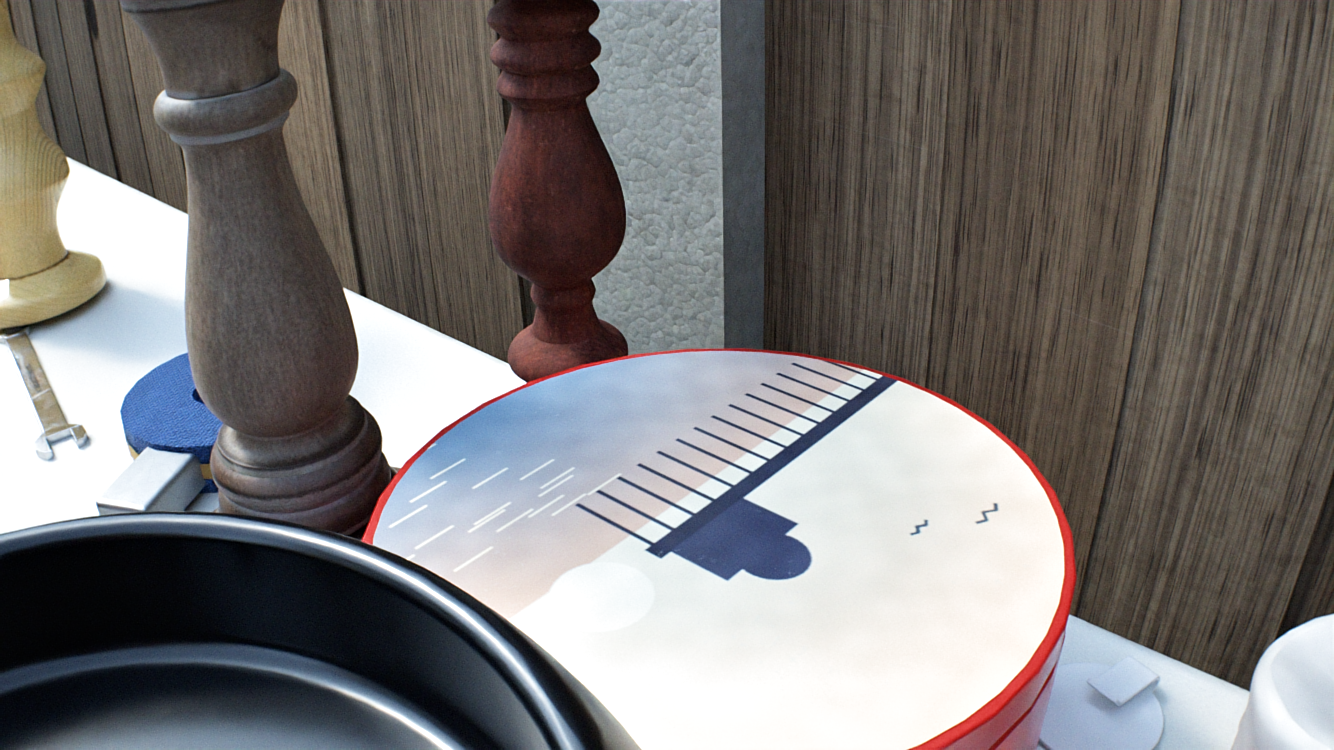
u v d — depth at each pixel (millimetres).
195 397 511
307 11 744
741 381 361
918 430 333
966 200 470
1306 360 389
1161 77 389
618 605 270
